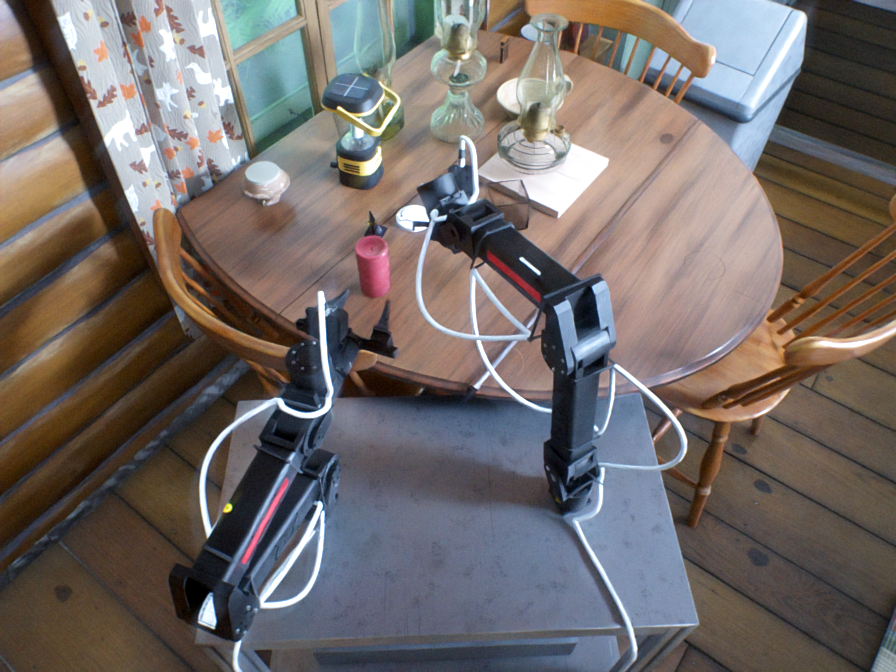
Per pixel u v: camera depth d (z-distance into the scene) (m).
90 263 1.486
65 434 1.656
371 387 1.580
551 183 1.536
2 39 1.129
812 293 1.590
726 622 1.680
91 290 1.514
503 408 1.289
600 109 1.751
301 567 1.100
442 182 1.058
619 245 1.443
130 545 1.790
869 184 2.722
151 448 1.937
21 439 1.560
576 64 1.883
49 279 1.425
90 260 1.484
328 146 1.647
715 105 1.973
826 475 1.929
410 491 1.183
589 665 1.479
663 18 1.822
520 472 1.207
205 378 2.008
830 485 1.910
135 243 1.557
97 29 1.159
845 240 2.521
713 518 1.847
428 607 1.062
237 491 0.900
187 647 1.636
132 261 1.572
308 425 0.948
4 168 1.244
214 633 0.871
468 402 1.297
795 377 1.309
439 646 1.407
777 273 1.401
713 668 1.615
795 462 1.954
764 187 2.706
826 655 1.635
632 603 1.068
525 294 0.935
